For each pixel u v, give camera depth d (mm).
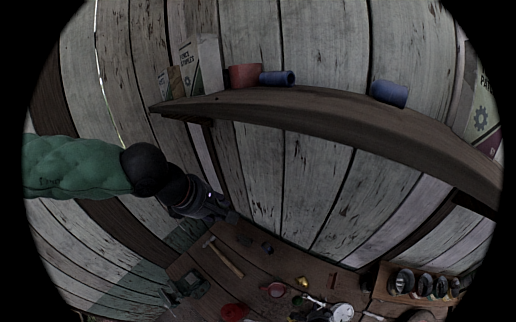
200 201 224
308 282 490
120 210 434
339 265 555
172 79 265
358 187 302
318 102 110
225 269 591
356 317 289
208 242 700
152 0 194
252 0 176
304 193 430
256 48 258
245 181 600
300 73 245
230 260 635
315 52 202
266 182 515
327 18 145
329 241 490
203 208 237
